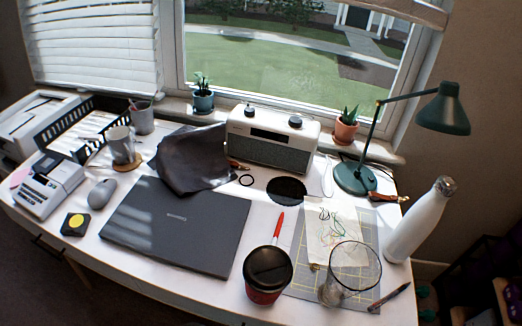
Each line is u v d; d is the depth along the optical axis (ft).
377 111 2.050
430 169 2.707
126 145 2.094
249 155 2.438
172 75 3.024
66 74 3.163
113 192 2.006
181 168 2.135
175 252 1.605
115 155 2.165
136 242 1.611
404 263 1.763
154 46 2.581
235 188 2.237
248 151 2.411
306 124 2.313
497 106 2.019
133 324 3.050
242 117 2.284
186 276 1.542
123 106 2.992
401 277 1.664
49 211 1.663
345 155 2.791
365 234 1.960
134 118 2.542
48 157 1.965
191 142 2.239
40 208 1.601
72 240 1.568
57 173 1.855
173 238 1.689
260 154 2.396
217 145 2.384
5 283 2.812
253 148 2.374
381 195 2.283
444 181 1.287
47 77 3.192
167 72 3.010
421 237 1.488
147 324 3.100
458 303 3.105
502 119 2.076
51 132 2.382
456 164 2.570
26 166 2.054
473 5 1.560
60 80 3.138
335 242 1.876
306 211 2.100
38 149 2.361
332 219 2.057
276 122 2.278
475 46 1.771
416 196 3.000
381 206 2.242
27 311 2.632
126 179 2.149
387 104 2.659
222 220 1.873
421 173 2.773
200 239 1.716
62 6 2.385
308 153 2.247
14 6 2.382
